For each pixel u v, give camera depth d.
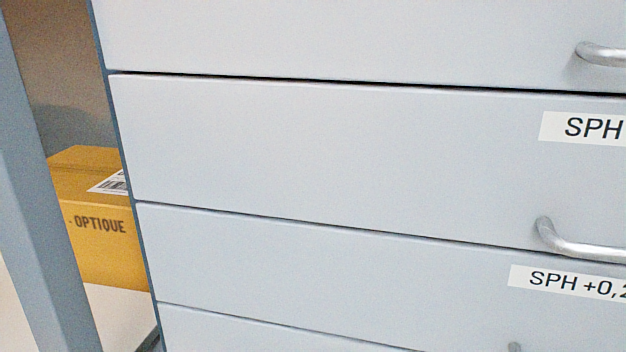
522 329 0.344
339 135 0.317
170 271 0.422
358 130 0.311
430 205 0.321
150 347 0.859
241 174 0.354
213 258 0.400
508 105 0.278
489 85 0.276
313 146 0.326
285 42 0.299
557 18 0.251
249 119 0.331
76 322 0.426
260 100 0.322
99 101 1.115
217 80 0.326
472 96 0.281
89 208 0.645
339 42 0.290
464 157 0.299
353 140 0.316
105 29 0.332
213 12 0.304
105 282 0.705
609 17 0.245
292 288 0.389
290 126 0.324
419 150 0.306
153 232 0.406
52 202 0.385
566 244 0.270
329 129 0.317
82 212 0.652
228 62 0.316
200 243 0.396
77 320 0.427
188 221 0.389
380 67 0.289
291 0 0.287
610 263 0.306
